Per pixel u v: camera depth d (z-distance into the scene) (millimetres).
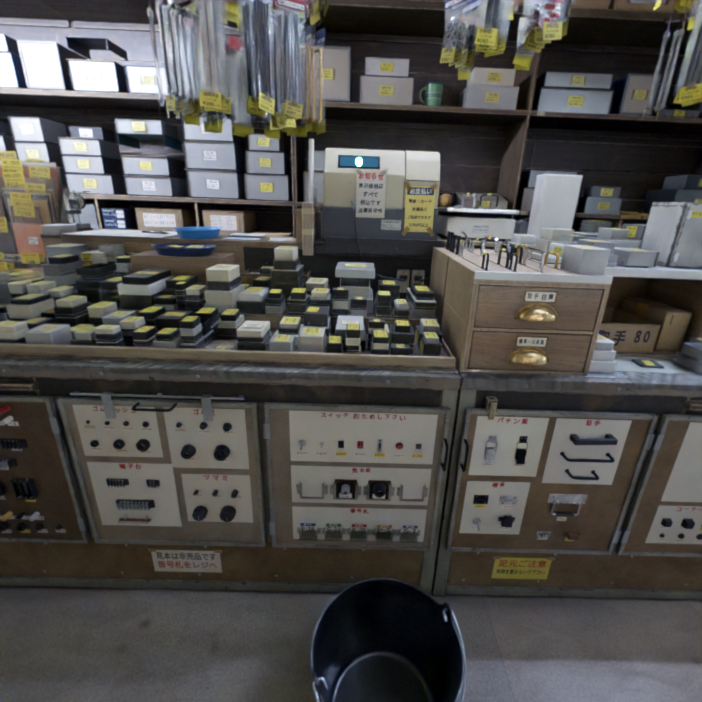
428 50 2111
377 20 1911
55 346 944
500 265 1002
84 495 1042
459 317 979
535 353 937
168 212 2091
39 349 946
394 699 947
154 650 1034
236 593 1191
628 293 1309
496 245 1211
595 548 1123
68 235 1417
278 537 1102
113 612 1124
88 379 946
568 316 922
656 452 1004
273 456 1007
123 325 997
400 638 1026
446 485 1074
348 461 1014
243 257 1452
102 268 1226
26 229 1489
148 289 1152
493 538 1108
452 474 1046
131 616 1115
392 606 1016
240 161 2094
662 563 1166
